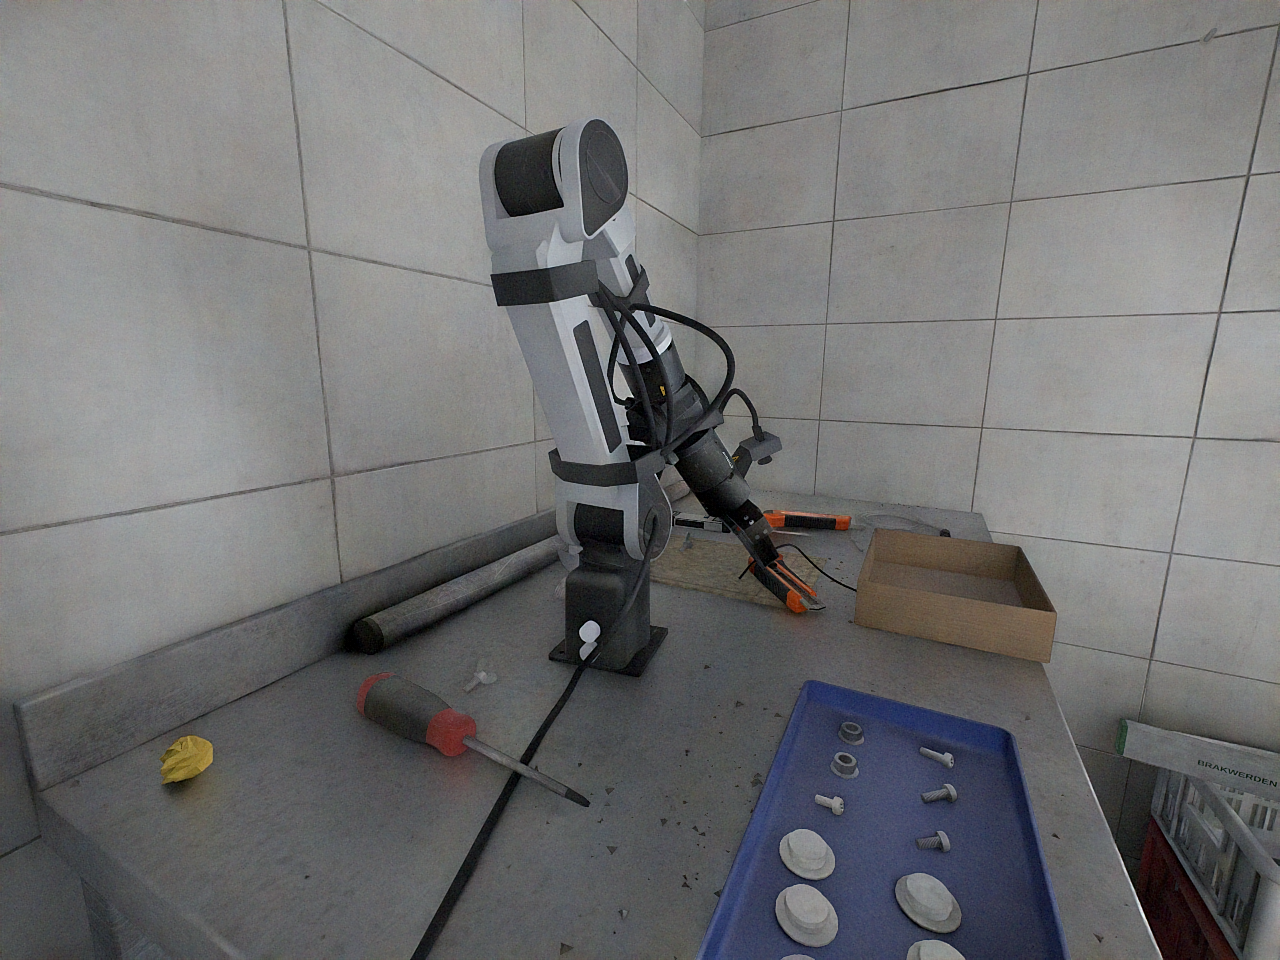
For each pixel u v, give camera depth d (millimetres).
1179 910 881
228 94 415
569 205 363
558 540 754
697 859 300
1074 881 291
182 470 410
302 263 473
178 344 401
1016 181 975
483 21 627
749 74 1142
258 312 446
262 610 470
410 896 278
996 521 1072
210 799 339
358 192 513
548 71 734
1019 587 658
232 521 444
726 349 414
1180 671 984
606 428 444
